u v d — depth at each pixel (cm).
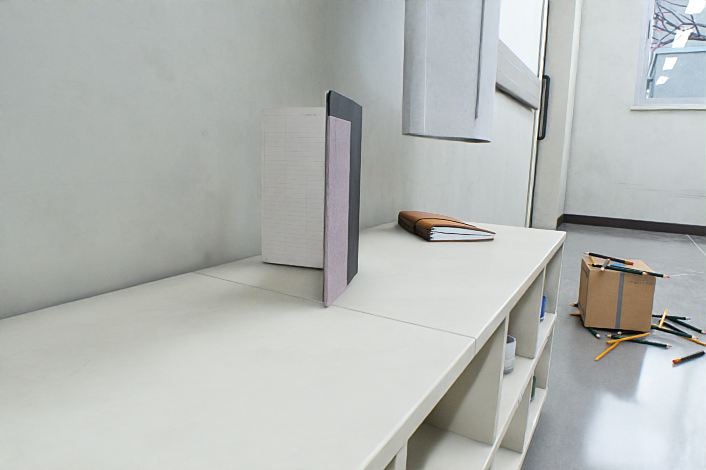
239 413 22.1
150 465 18.1
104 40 37.9
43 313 34.5
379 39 78.4
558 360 113.3
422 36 56.3
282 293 41.9
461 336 32.6
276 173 50.2
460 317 36.6
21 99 33.1
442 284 46.0
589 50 345.2
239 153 53.3
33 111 33.9
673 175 327.5
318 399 23.7
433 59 66.0
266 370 26.7
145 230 43.7
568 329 134.6
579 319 142.4
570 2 300.4
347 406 23.1
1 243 33.0
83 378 24.9
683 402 93.2
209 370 26.5
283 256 51.6
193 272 48.3
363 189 79.6
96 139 38.5
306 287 43.8
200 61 46.9
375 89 79.2
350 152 42.1
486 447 44.7
